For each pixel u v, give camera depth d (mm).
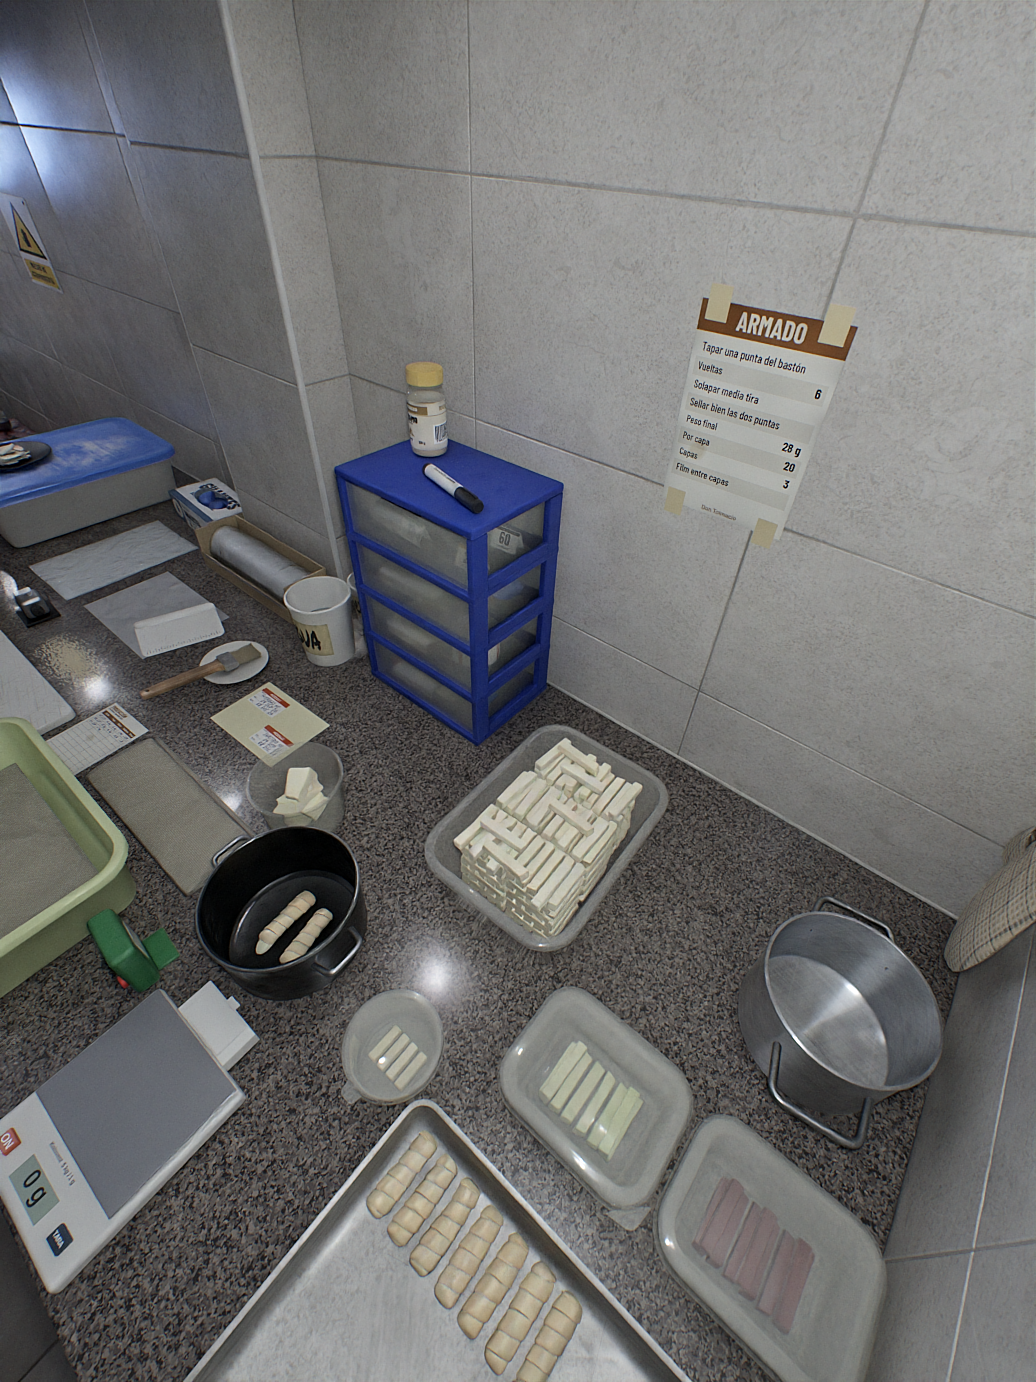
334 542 1178
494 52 625
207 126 807
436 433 854
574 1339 515
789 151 517
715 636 829
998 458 533
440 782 945
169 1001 680
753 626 782
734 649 819
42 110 1222
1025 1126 479
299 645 1173
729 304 605
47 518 1387
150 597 1267
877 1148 624
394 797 921
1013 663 610
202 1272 538
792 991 731
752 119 521
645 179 597
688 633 855
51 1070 646
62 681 1076
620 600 906
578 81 590
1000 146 440
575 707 1077
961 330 505
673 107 553
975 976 715
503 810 800
